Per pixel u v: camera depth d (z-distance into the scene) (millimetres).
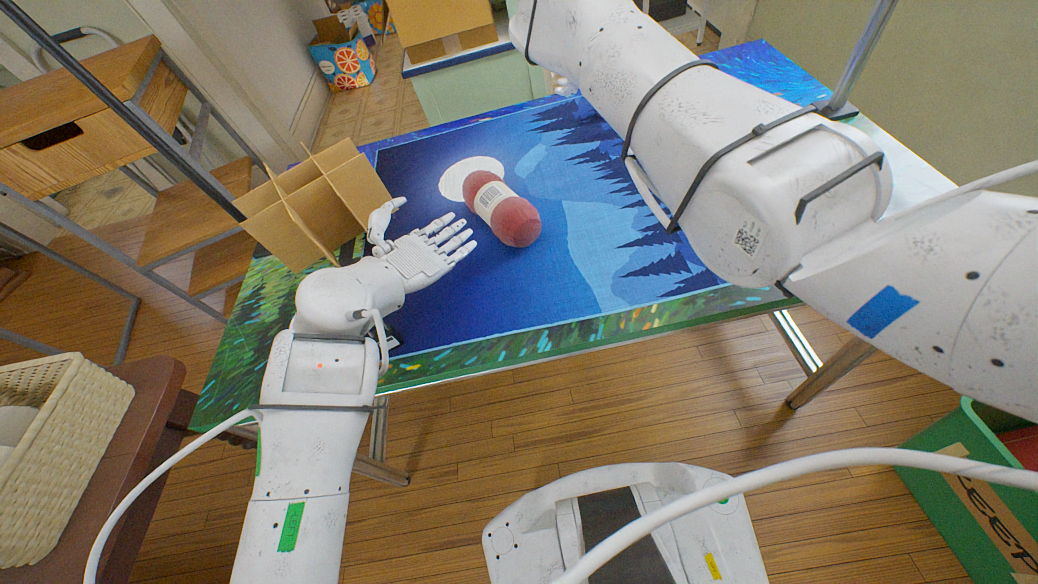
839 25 1524
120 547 641
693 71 275
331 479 334
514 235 649
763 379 1218
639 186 320
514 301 642
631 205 717
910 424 1074
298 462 324
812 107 248
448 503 1186
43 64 1782
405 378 598
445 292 682
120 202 2756
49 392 701
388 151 995
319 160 767
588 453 1191
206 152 2220
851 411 1120
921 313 169
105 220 2645
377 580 1104
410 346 629
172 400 706
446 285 691
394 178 919
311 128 2742
